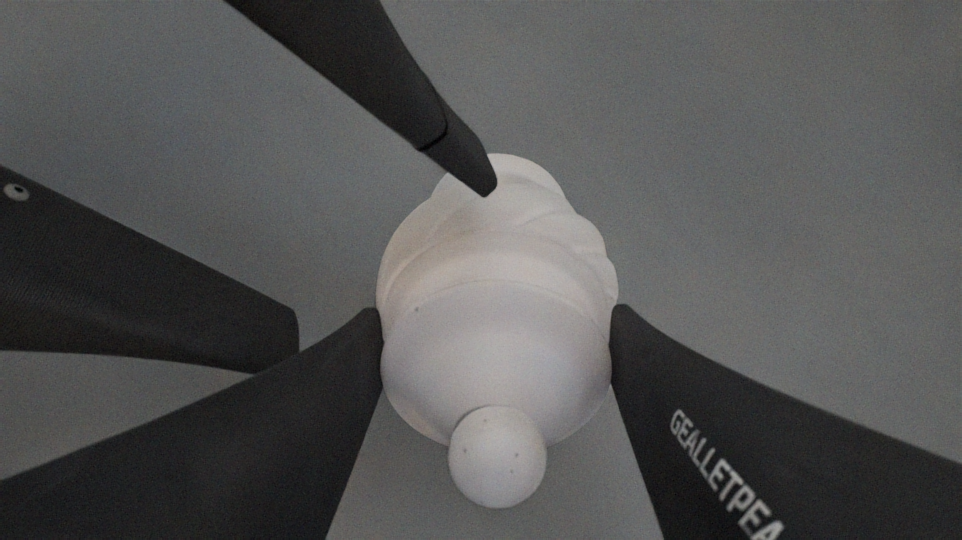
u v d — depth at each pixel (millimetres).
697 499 61
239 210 236
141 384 206
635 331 95
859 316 223
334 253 229
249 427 64
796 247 235
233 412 67
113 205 235
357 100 71
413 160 248
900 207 244
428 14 283
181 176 242
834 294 227
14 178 84
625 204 241
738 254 233
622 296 224
